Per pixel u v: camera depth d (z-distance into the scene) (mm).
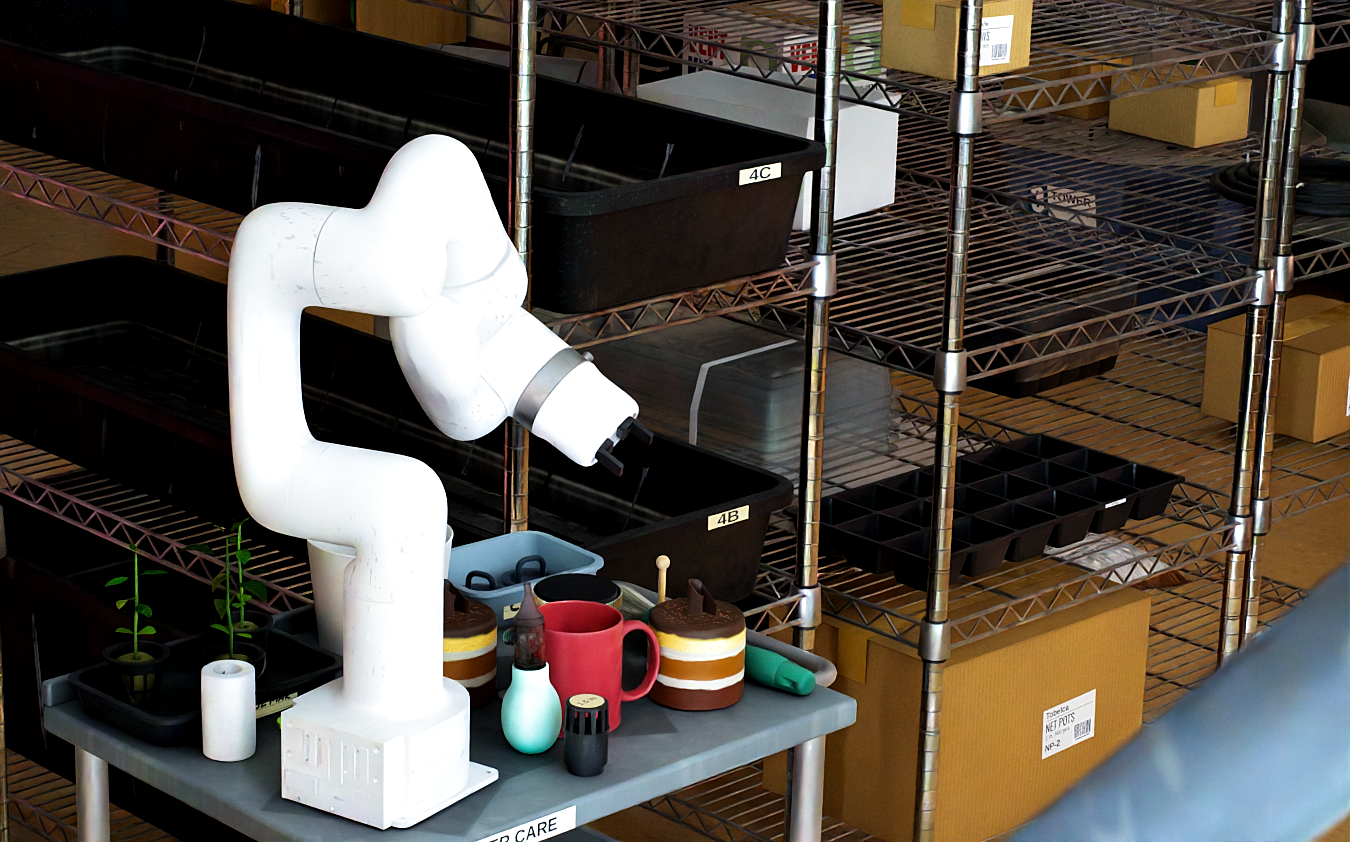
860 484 5019
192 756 2704
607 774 2693
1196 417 6377
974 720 3967
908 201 4360
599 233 3217
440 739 2596
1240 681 264
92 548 4379
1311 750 260
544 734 2708
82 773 2809
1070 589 4172
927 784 3819
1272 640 265
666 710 2828
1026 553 3973
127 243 7425
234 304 2539
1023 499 4052
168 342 4332
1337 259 7365
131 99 3670
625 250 3254
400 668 2588
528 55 3111
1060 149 4690
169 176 3665
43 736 4112
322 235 2499
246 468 2582
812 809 2887
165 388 4237
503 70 3747
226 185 3589
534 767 2703
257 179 3540
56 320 4317
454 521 3394
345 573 2593
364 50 3918
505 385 2699
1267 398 4173
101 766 2810
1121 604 4125
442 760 2604
